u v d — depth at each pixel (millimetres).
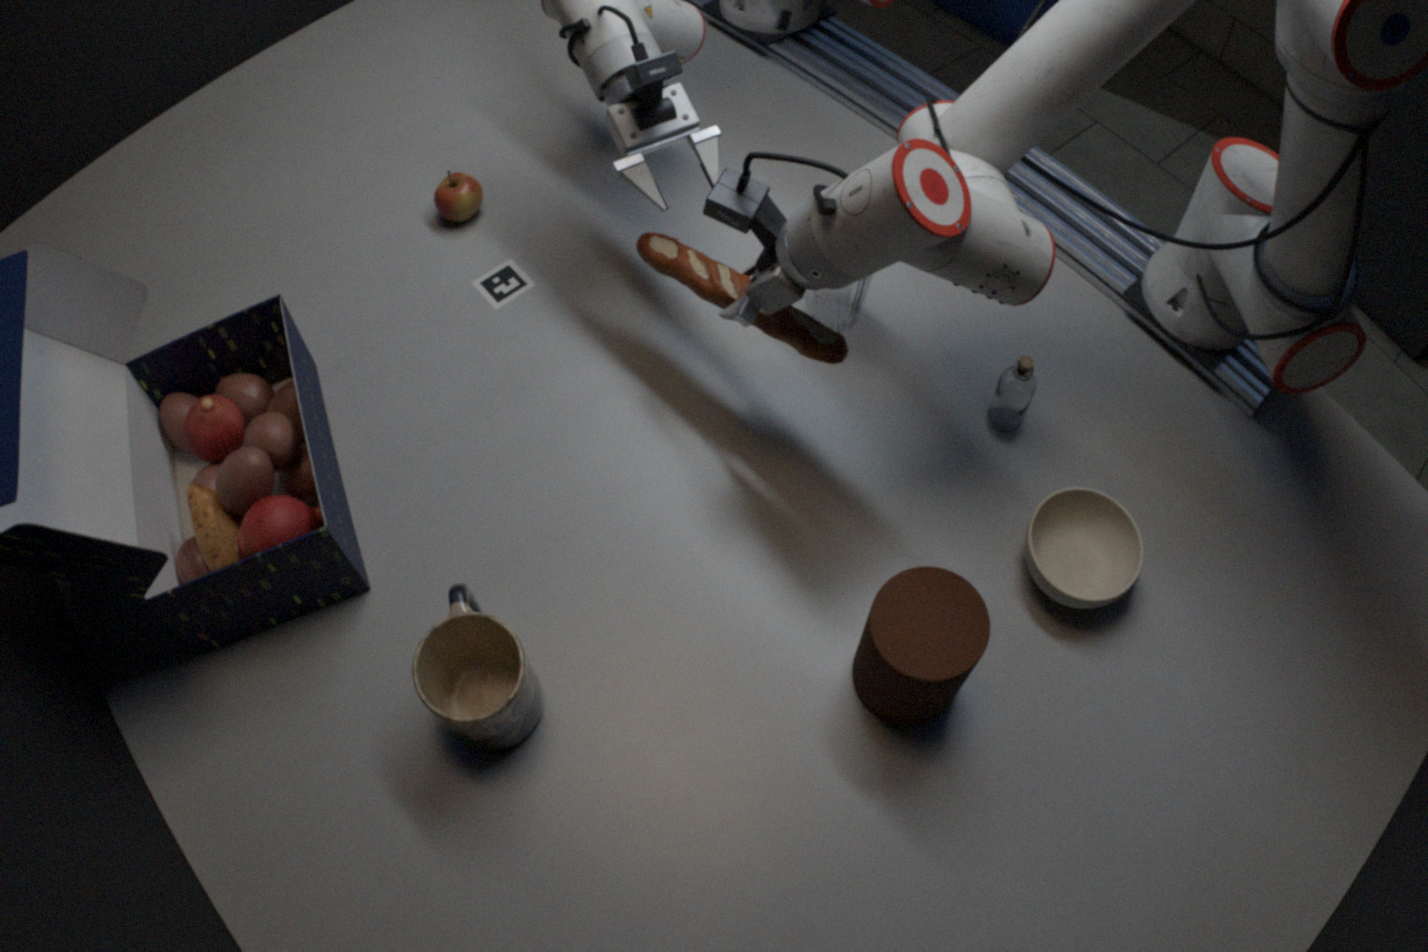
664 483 988
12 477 614
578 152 1237
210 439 923
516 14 1416
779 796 831
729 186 810
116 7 1142
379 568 940
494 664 883
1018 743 850
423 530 962
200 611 828
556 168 1222
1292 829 789
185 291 1135
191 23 1269
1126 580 892
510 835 811
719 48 1354
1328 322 788
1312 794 805
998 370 1058
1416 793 767
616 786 835
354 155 1251
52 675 748
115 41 1183
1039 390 1045
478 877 790
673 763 846
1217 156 897
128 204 1232
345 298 1117
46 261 770
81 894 527
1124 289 1084
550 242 1154
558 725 863
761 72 1323
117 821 684
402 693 875
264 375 1035
